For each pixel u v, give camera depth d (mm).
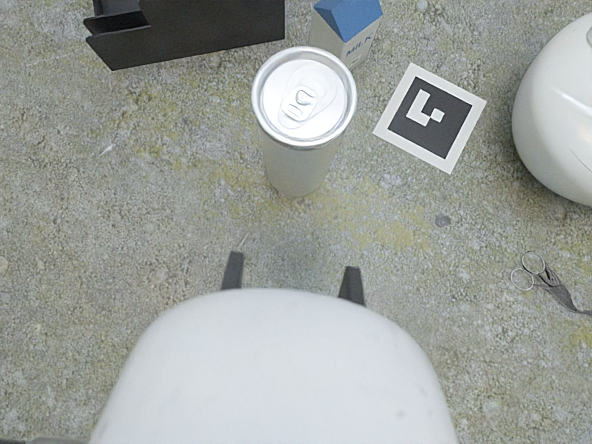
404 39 387
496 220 364
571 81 285
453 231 362
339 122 217
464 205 365
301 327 75
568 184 302
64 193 361
